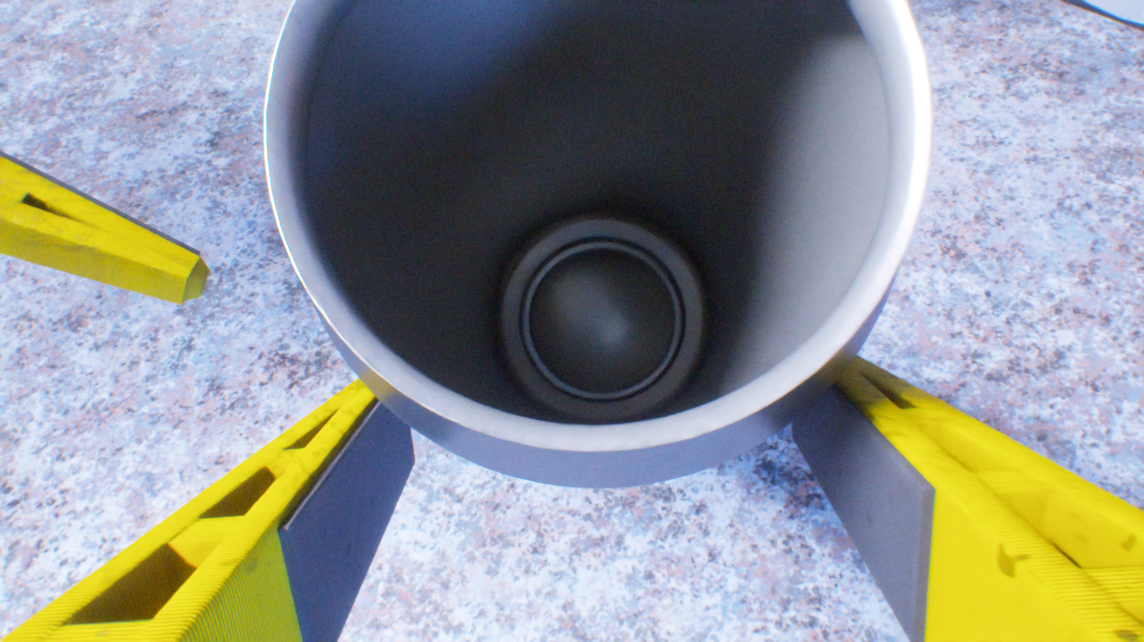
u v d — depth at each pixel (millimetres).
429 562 303
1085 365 322
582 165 178
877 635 274
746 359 140
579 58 122
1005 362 326
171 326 378
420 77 103
